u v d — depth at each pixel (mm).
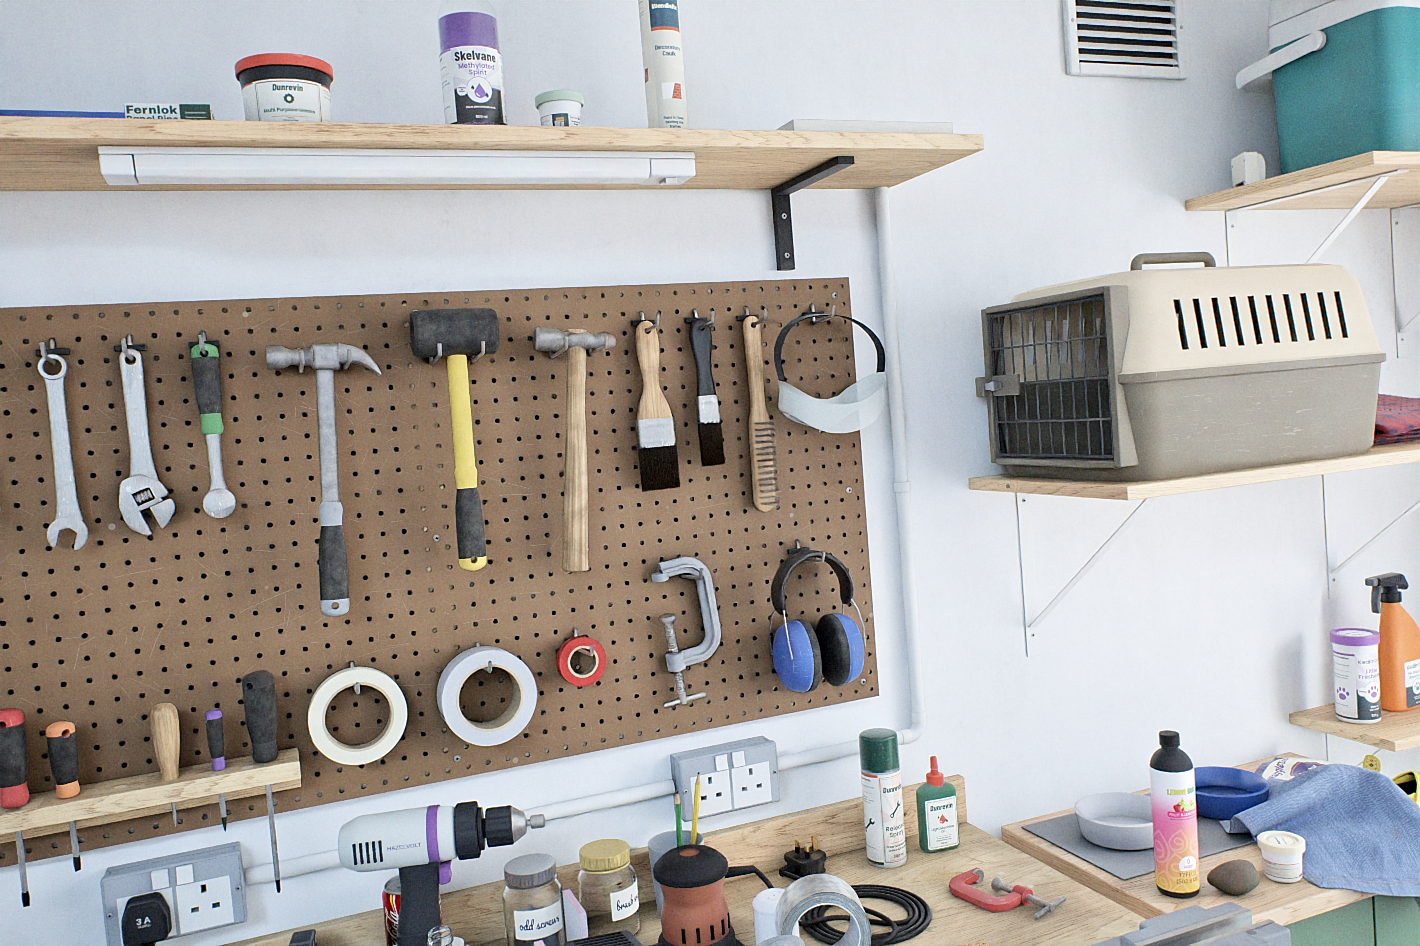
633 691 1478
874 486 1638
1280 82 1745
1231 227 1881
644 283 1501
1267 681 1935
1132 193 1806
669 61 1366
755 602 1542
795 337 1557
